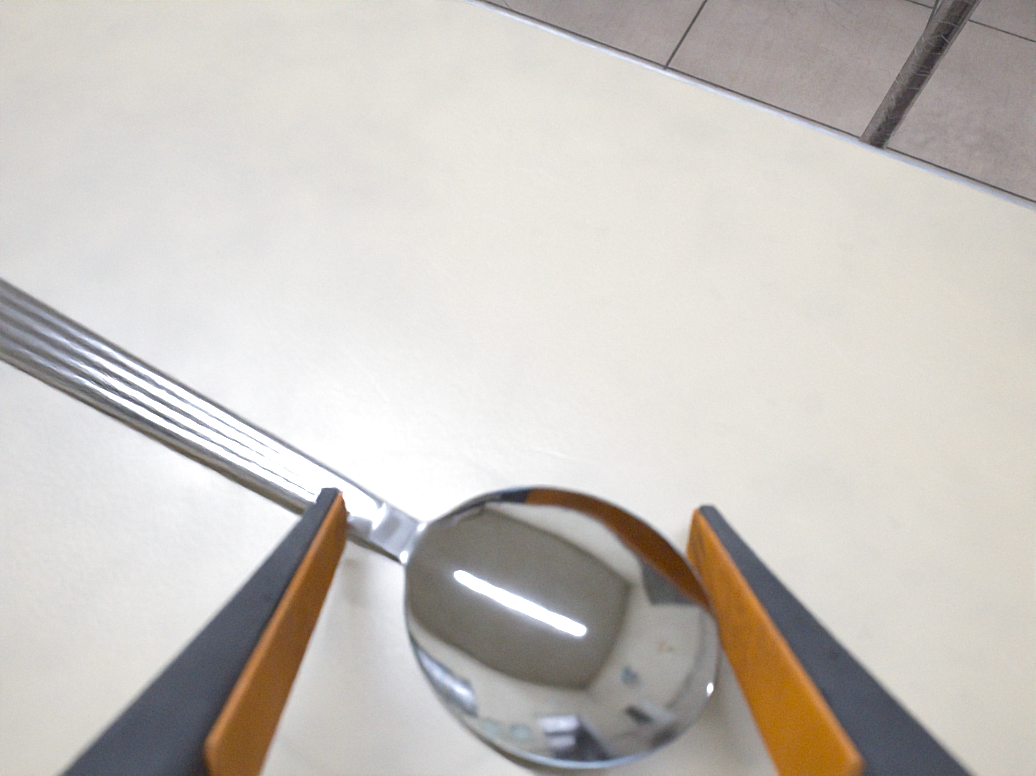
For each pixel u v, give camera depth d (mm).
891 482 149
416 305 165
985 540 144
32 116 187
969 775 71
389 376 157
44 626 132
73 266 167
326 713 127
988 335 165
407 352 159
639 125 191
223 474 146
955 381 160
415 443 150
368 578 137
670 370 159
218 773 70
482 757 124
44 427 149
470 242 173
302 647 102
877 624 136
